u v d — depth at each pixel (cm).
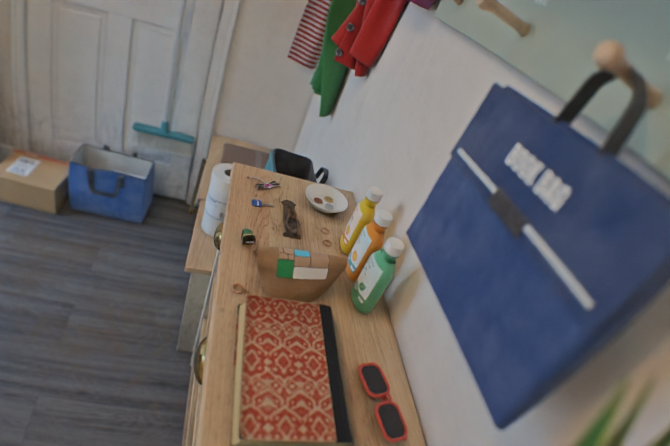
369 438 50.8
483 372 35.1
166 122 168.3
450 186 46.1
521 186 35.2
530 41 46.9
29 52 145.4
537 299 31.0
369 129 99.8
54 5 136.9
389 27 96.0
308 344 55.4
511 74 52.0
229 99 172.2
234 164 90.2
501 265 35.7
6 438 95.7
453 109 64.5
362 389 56.5
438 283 44.8
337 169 118.9
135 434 112.8
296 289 62.7
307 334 56.7
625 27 33.9
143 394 123.2
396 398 57.3
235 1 145.3
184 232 187.3
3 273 133.7
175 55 150.7
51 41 145.3
